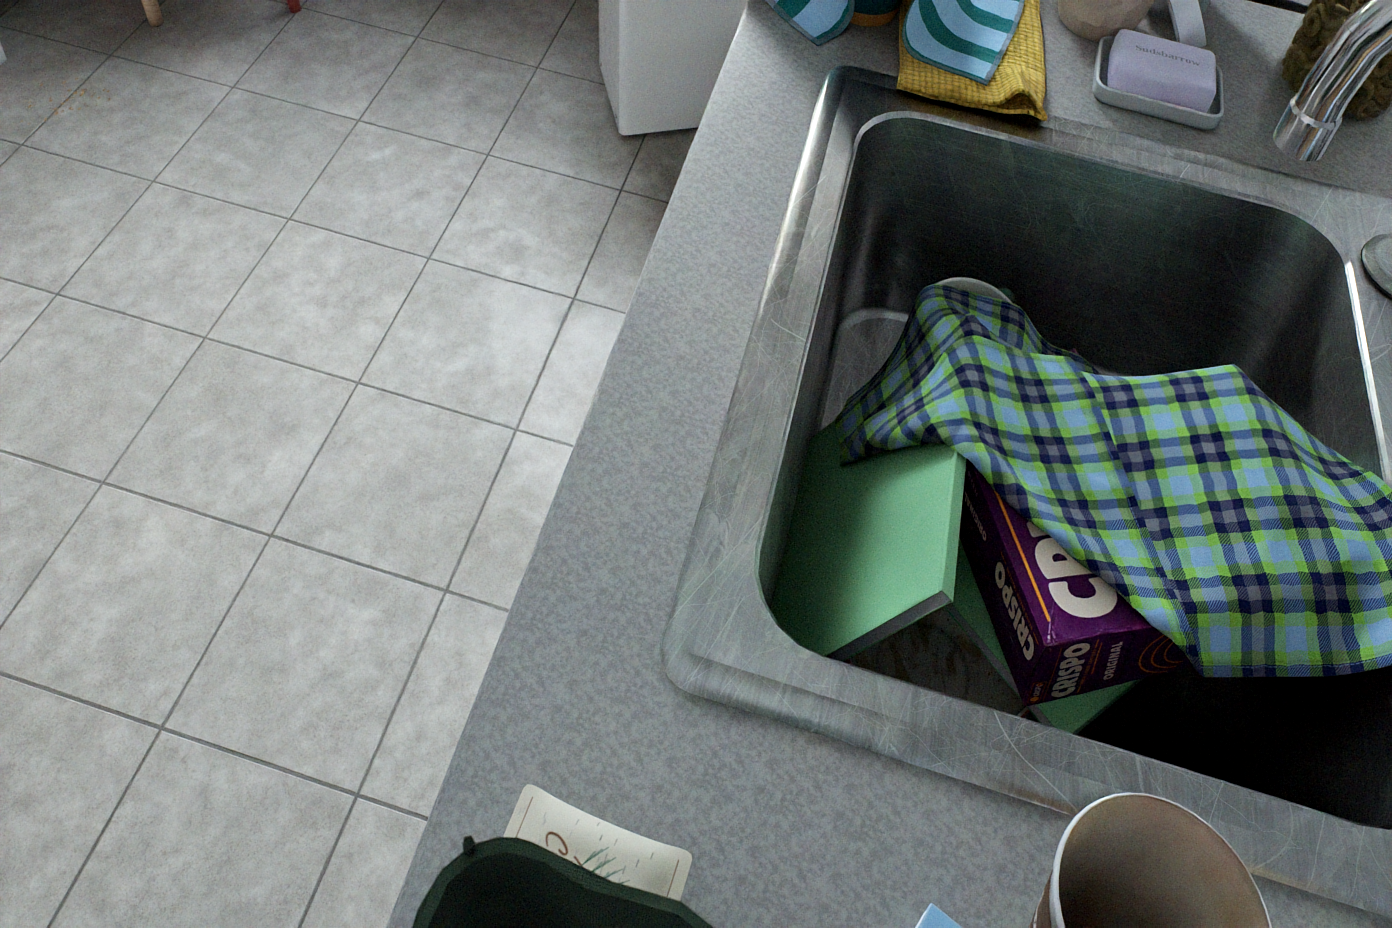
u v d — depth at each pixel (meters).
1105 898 0.458
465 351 1.873
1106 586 0.614
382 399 1.798
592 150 2.217
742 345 0.667
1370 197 0.797
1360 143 0.843
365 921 1.325
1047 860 0.495
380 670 1.518
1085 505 0.646
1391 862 0.505
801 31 0.871
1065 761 0.522
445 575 1.614
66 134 2.122
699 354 0.660
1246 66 0.895
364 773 1.431
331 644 1.535
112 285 1.900
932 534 0.616
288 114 2.210
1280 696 0.699
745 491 0.600
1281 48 0.915
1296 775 0.658
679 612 0.551
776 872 0.483
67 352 1.805
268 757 1.434
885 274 0.916
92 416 1.733
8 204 1.998
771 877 0.481
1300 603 0.606
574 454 0.609
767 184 0.759
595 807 0.493
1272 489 0.642
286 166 2.117
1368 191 0.808
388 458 1.730
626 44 2.087
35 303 1.863
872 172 0.842
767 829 0.494
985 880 0.488
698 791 0.501
